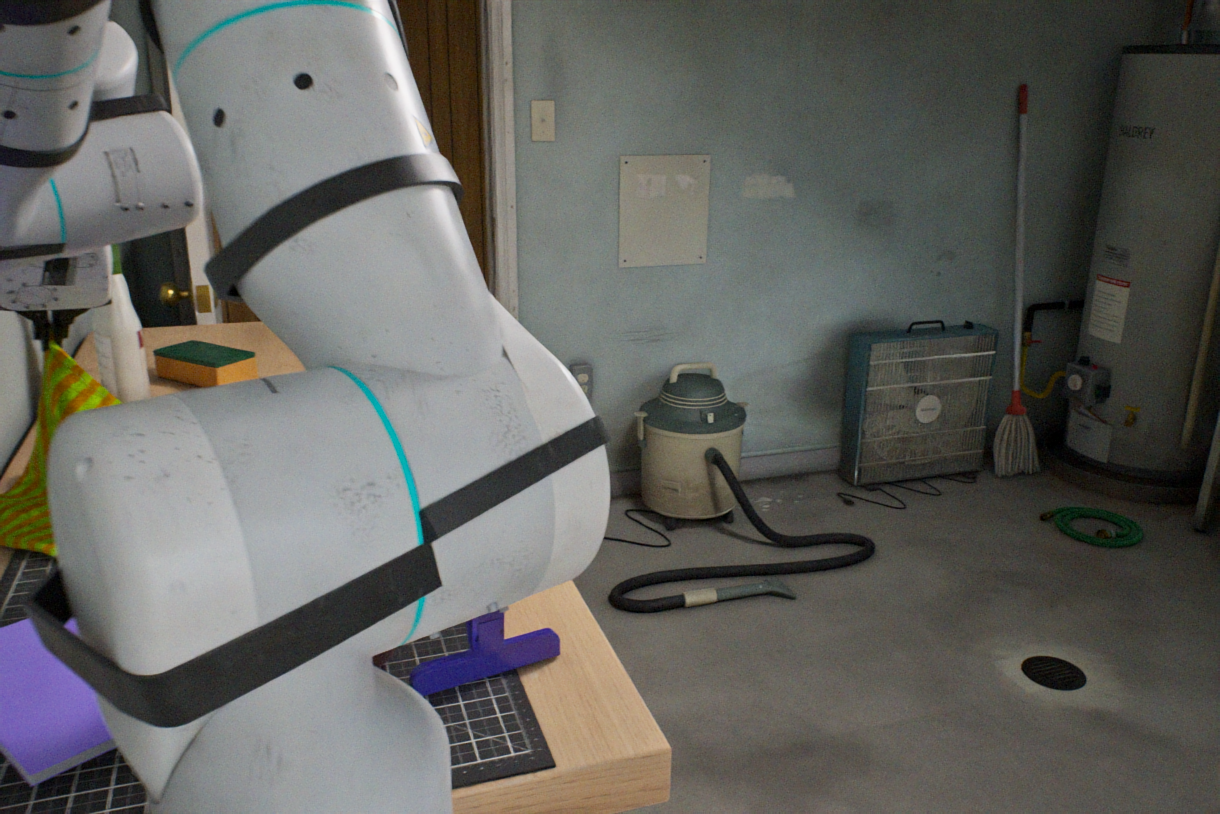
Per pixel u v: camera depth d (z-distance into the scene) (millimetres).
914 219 3500
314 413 376
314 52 425
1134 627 2678
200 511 336
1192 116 3145
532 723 803
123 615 325
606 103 3029
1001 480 3627
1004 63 3434
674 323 3317
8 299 976
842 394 3619
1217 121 3124
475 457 397
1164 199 3246
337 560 360
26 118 636
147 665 329
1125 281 3388
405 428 387
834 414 3633
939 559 3031
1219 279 3214
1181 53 3120
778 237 3349
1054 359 3889
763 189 3278
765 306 3410
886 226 3472
